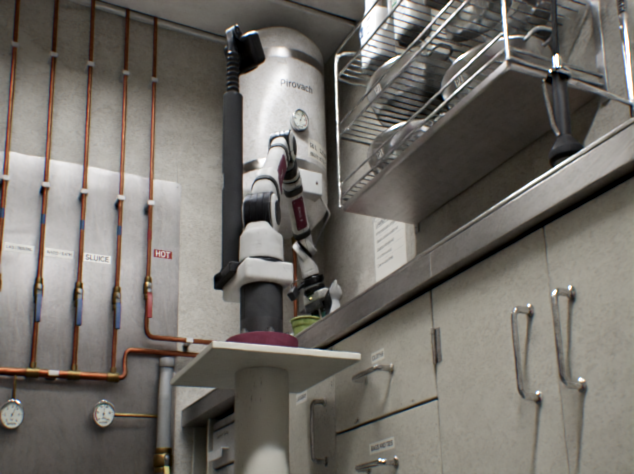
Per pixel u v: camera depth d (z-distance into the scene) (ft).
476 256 4.656
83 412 9.012
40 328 9.016
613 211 3.801
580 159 3.909
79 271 9.172
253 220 6.117
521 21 6.959
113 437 9.094
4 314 8.885
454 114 6.721
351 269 10.174
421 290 5.188
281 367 5.787
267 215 6.090
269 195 6.139
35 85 9.660
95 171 9.725
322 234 10.997
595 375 3.809
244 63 6.917
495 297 4.517
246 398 5.709
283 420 5.730
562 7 6.814
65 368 9.035
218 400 8.340
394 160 7.537
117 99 10.089
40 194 9.365
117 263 9.394
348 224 10.364
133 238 9.740
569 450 3.916
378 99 8.179
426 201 8.266
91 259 9.449
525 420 4.210
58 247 9.313
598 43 6.624
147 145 10.125
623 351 3.674
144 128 10.161
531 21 6.986
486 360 4.540
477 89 6.452
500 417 4.390
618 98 5.865
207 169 10.427
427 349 5.081
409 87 7.896
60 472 8.765
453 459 4.737
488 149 7.291
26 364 8.864
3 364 8.762
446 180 7.837
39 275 8.966
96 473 8.926
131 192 9.867
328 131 11.174
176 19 10.457
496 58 6.243
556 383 4.031
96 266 9.458
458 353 4.782
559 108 5.553
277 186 6.377
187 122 10.457
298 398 6.758
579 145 5.414
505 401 4.364
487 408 4.495
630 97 5.942
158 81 10.406
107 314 9.383
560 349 3.851
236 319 10.116
